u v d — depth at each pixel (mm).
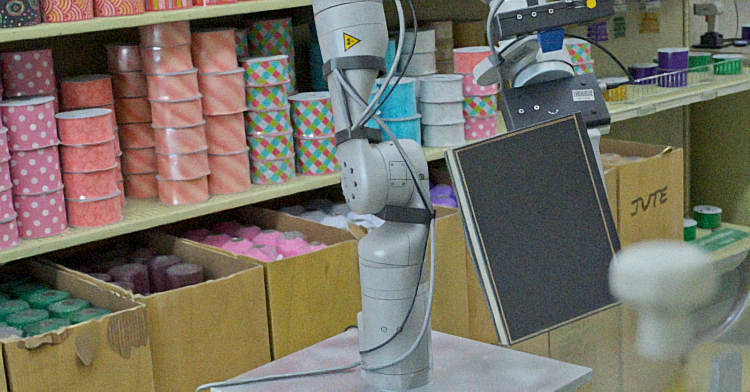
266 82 3161
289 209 3450
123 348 2529
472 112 3661
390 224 1635
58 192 2838
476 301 3238
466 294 3196
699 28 5268
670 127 5007
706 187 5200
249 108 3196
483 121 3667
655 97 4230
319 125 3281
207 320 2677
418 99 3687
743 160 5033
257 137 3203
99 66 3308
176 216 2989
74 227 2899
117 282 2829
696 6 5084
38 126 2770
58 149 2957
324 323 2894
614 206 3567
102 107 2987
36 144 2774
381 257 1595
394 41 3618
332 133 3307
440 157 3540
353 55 1574
